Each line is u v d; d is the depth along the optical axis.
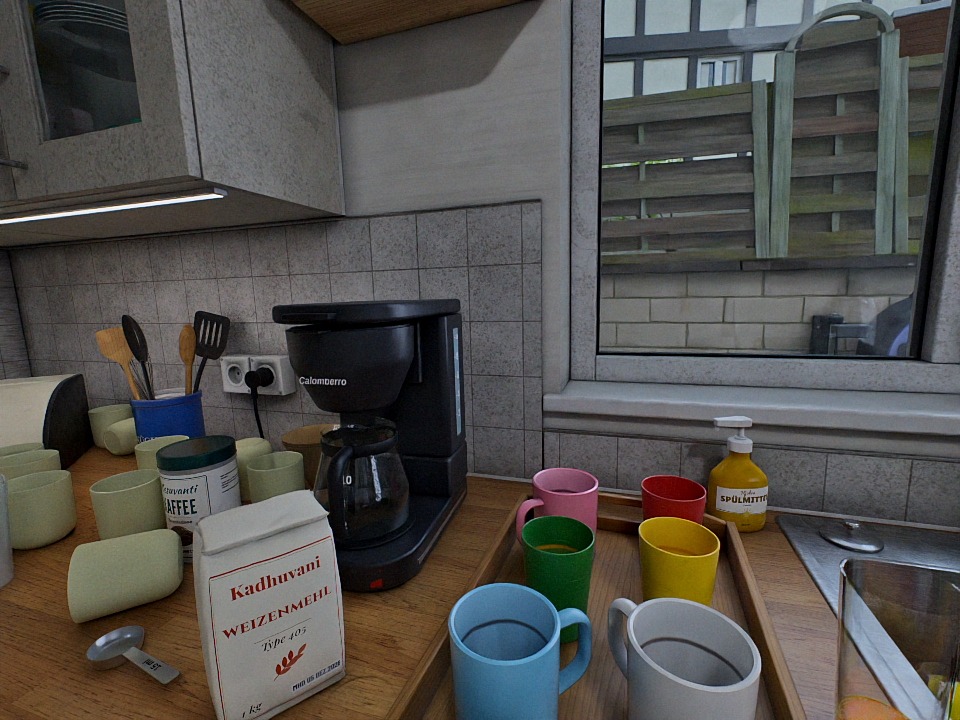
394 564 0.528
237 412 1.038
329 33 0.781
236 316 0.994
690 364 0.832
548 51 0.712
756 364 0.797
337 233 0.878
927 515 0.640
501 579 0.537
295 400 0.977
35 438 0.890
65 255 1.143
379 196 0.846
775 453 0.689
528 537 0.472
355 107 0.834
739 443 0.630
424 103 0.790
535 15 0.710
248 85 0.647
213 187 0.620
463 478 0.744
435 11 0.727
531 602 0.365
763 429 0.698
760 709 0.365
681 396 0.750
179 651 0.454
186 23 0.557
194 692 0.406
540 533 0.483
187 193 0.636
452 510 0.684
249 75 0.649
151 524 0.651
